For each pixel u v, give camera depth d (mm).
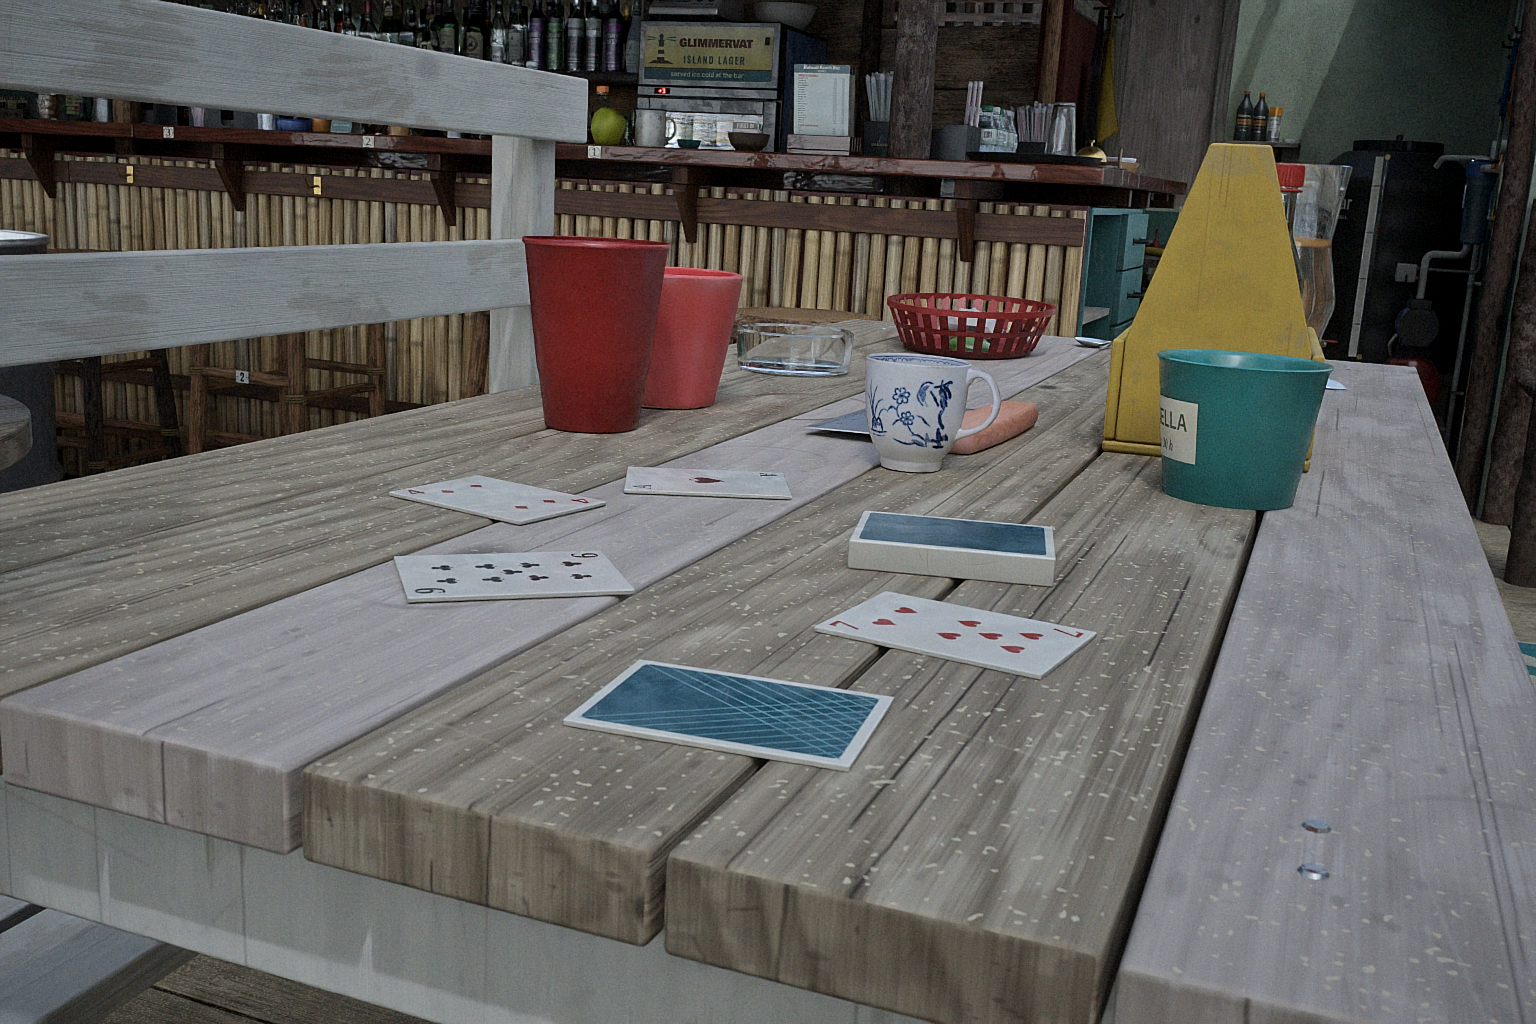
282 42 1329
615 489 779
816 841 371
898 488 819
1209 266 930
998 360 1488
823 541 687
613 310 915
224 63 1263
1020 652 527
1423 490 899
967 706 475
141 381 4665
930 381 840
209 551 614
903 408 846
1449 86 7374
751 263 3844
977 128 3951
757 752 423
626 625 542
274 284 1360
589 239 988
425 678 476
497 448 875
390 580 586
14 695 443
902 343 1603
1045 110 4938
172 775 417
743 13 5662
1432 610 624
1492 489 5416
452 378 4244
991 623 561
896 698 479
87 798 432
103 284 1166
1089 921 338
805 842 371
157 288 1222
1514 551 4513
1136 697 493
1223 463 805
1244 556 743
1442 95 7393
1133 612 595
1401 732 474
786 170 3727
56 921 901
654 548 659
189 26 1219
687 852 362
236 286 1312
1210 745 454
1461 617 615
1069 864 366
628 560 636
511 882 380
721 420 1021
